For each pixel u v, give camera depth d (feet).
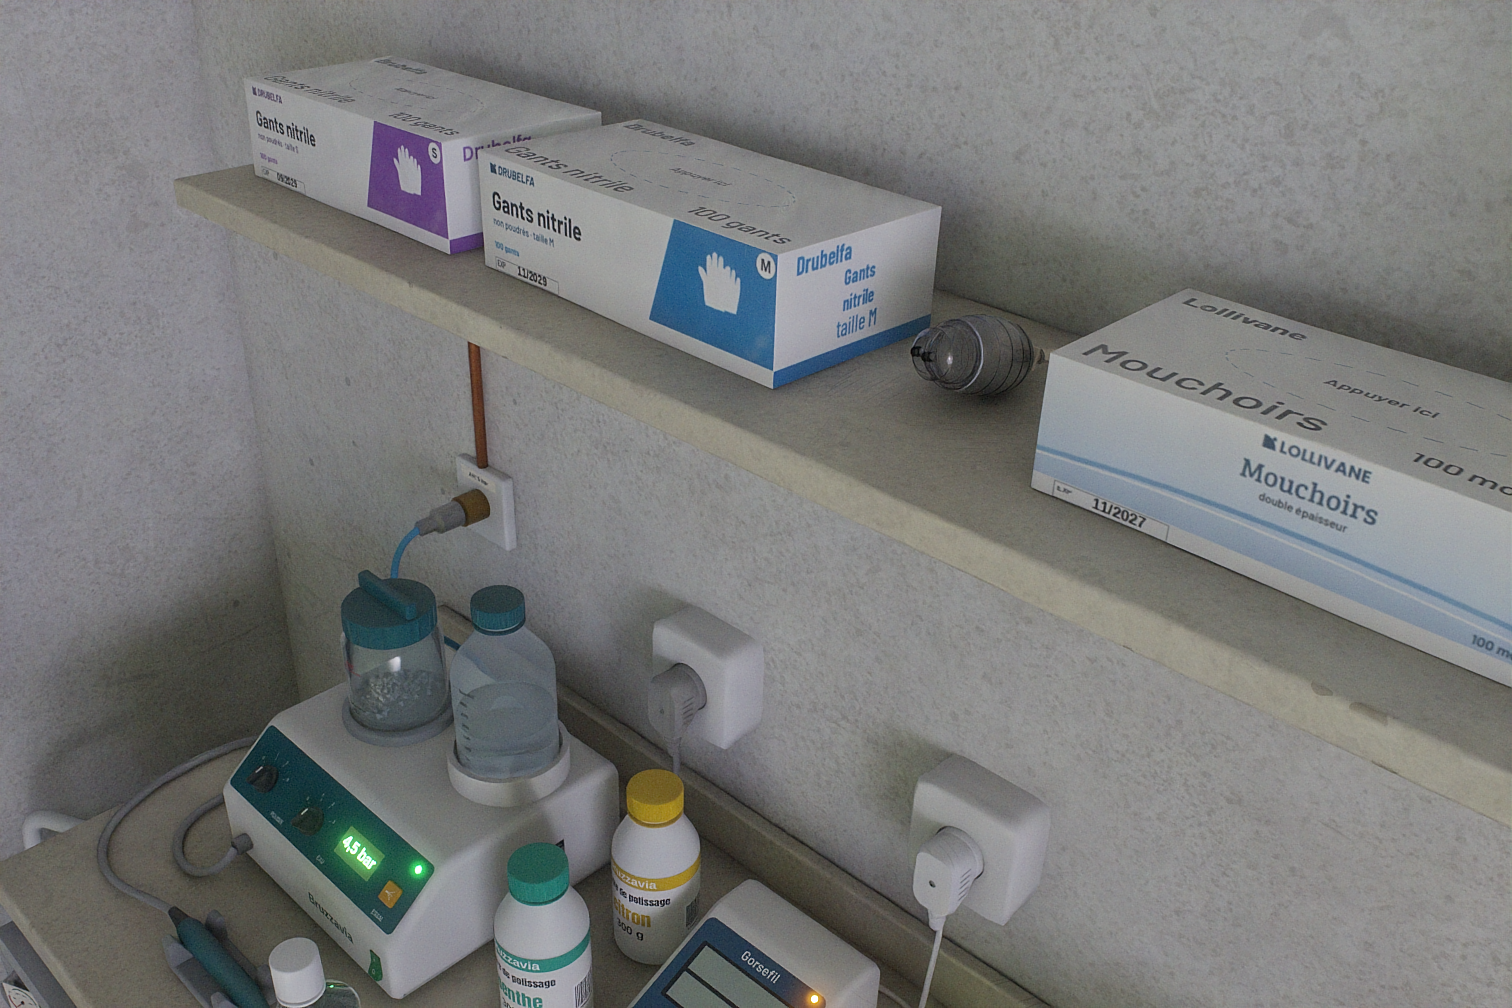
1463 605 1.490
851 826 3.299
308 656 5.305
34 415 4.311
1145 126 2.169
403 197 2.680
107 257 4.308
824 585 3.073
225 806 3.720
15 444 4.298
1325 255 2.038
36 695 4.653
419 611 3.375
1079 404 1.762
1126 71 2.160
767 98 2.703
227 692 5.243
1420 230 1.929
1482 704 1.458
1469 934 2.244
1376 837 2.308
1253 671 1.527
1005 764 2.868
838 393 2.121
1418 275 1.952
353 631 3.335
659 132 2.629
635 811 3.112
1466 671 1.512
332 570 4.878
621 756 3.826
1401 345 2.004
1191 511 1.698
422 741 3.461
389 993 3.127
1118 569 1.684
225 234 4.578
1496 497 1.450
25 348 4.216
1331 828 2.365
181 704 5.106
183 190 3.024
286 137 2.930
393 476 4.317
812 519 3.027
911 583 2.881
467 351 3.772
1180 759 2.545
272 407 4.772
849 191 2.318
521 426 3.710
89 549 4.613
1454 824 2.199
